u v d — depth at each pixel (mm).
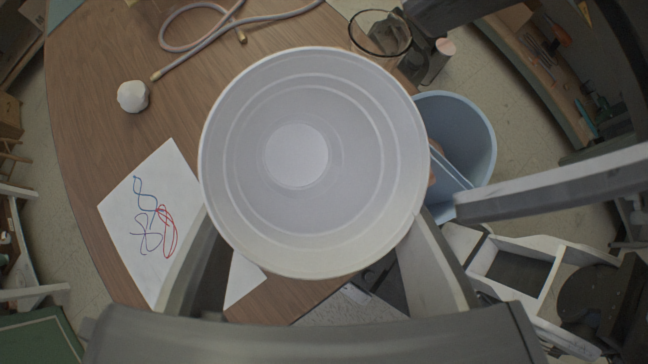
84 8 493
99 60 451
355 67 86
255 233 94
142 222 384
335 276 87
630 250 981
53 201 1109
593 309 222
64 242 1064
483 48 1425
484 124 218
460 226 548
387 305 1095
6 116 1000
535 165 1269
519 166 1263
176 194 397
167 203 393
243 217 94
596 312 215
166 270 370
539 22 1244
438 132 287
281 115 151
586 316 235
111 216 382
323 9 486
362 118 117
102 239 372
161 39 449
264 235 96
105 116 421
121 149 409
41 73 1300
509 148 1282
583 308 243
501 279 433
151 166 404
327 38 469
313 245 104
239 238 84
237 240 83
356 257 94
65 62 451
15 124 1091
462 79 1359
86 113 422
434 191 297
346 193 141
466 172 265
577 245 311
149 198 393
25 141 1176
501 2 66
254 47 460
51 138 1191
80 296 1008
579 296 266
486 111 1323
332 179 170
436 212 292
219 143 85
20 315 628
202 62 450
